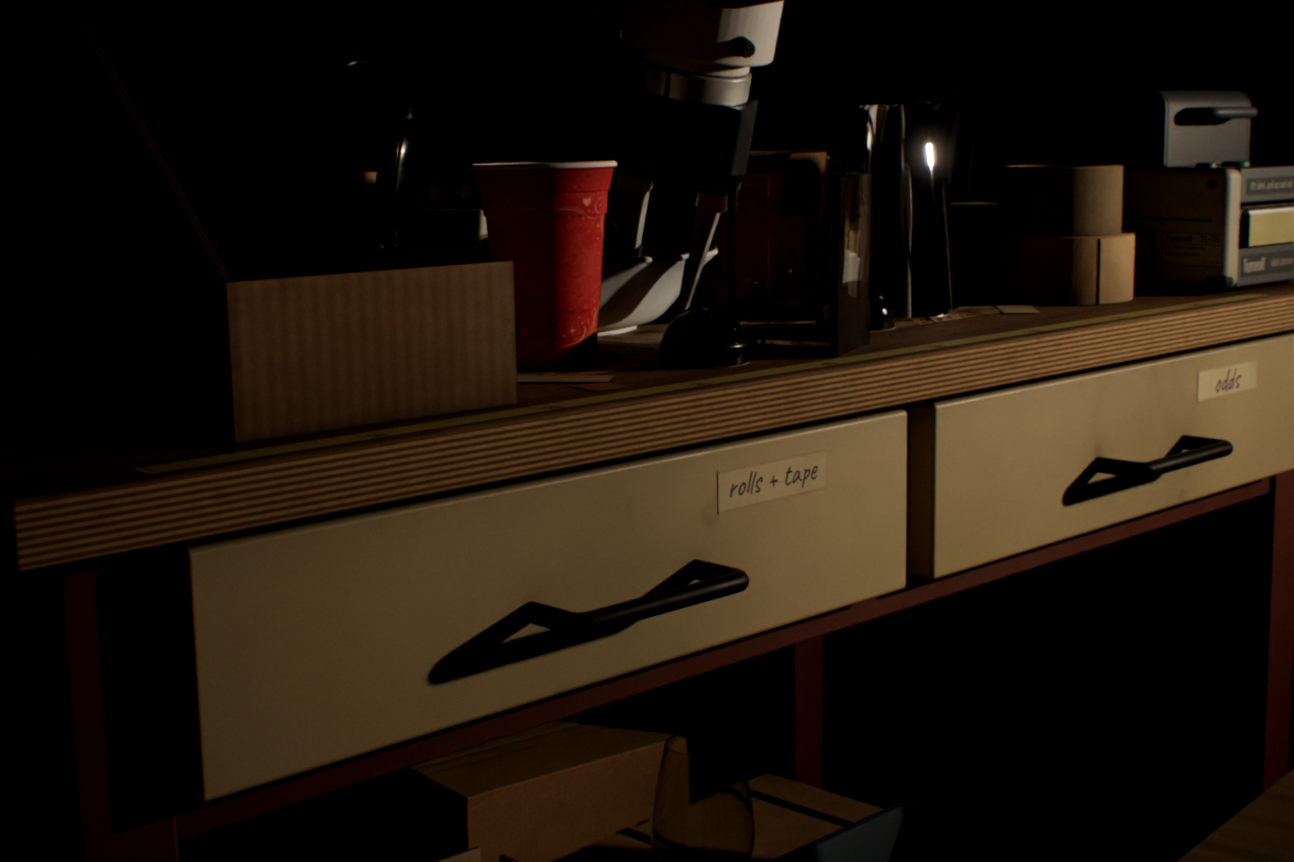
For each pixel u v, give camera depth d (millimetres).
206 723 713
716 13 980
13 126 788
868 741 2881
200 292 744
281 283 746
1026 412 1096
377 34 3925
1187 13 3407
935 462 1037
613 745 1803
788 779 1783
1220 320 1229
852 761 2559
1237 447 1291
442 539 787
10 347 965
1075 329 1105
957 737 2892
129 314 799
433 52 4078
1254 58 3321
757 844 1623
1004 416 1080
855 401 960
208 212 2345
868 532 999
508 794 1698
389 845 1801
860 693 3126
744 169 1061
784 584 953
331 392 767
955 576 1101
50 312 866
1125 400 1176
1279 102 3297
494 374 824
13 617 715
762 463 930
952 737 2893
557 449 813
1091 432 1151
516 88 4259
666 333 966
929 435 1035
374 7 3913
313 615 744
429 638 788
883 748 2848
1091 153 1362
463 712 806
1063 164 1314
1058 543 1178
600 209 949
